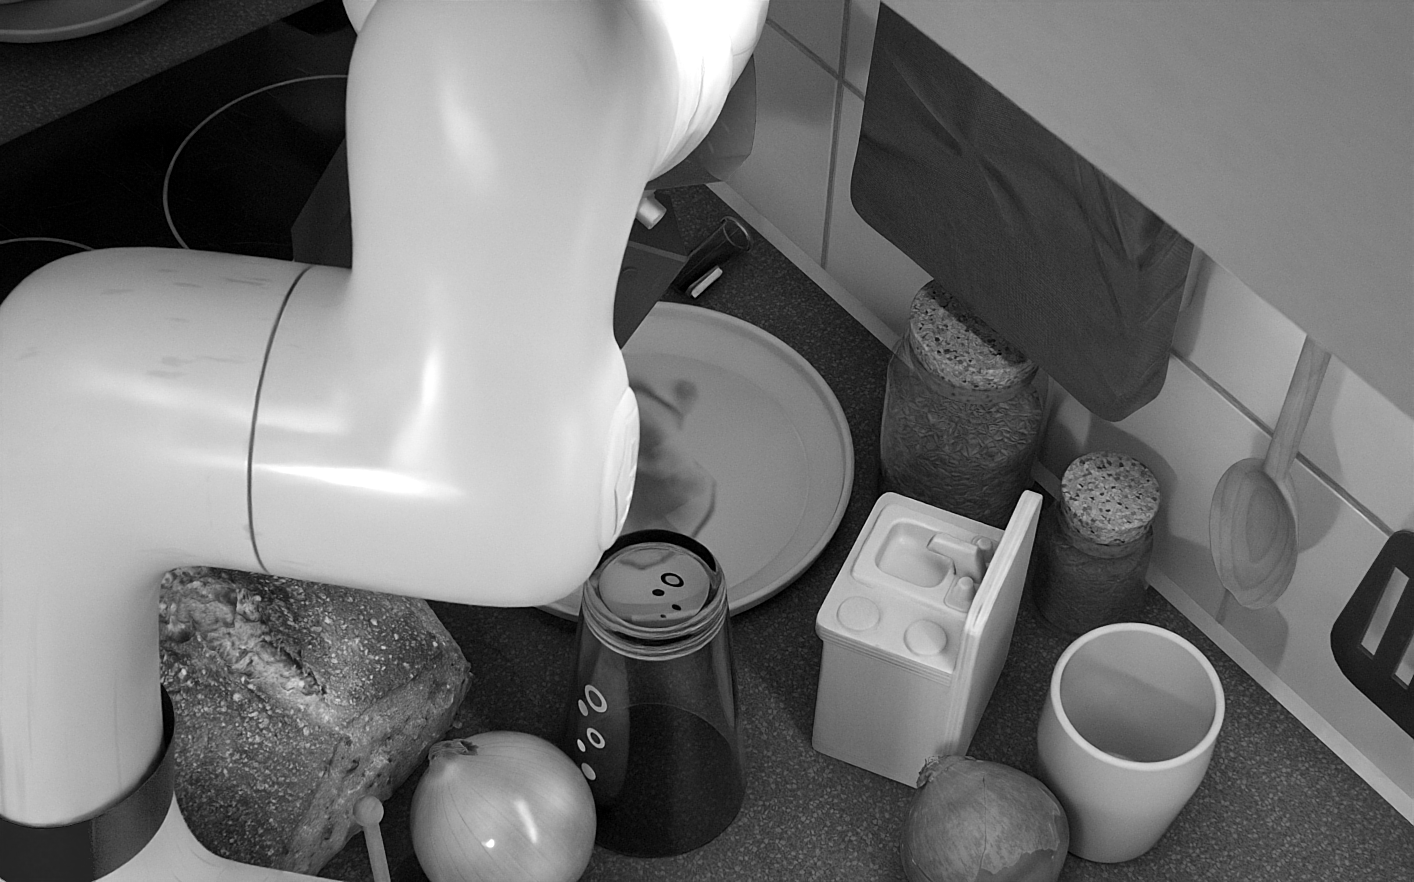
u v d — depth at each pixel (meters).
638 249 0.811
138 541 0.542
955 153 0.938
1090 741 1.002
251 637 0.918
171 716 0.644
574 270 0.512
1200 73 0.416
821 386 1.132
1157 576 1.080
